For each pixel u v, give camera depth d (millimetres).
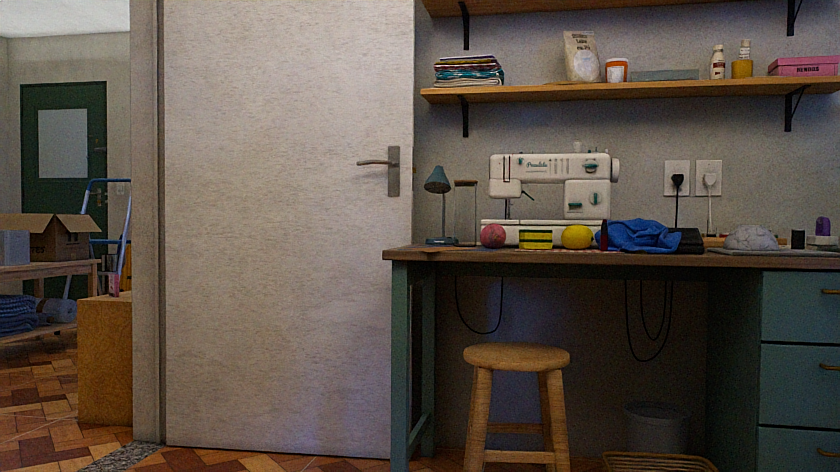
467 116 2307
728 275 1869
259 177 2249
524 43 2266
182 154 2287
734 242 1675
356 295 2213
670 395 2209
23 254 3996
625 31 2199
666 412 2100
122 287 5887
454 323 2347
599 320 2247
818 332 1563
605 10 2209
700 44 2154
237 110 2252
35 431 2496
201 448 2327
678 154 2179
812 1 2084
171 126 2289
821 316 1560
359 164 2135
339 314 2224
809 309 1565
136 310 2386
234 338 2282
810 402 1572
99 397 2582
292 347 2252
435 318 2248
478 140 2308
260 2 2227
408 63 2160
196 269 2294
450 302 2348
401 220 2182
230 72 2251
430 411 2248
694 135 2167
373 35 2174
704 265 1597
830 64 1954
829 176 2091
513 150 2285
